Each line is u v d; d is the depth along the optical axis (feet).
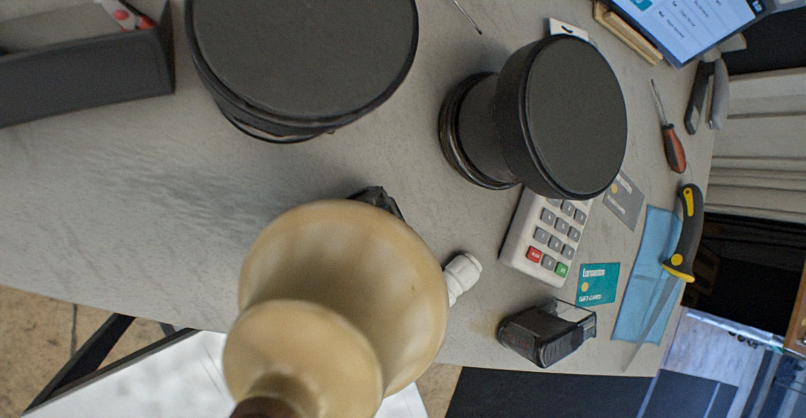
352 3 0.494
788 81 1.413
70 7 0.564
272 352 0.270
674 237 1.561
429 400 4.885
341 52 0.505
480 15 0.978
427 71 0.957
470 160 0.934
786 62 1.353
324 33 0.490
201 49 0.441
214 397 1.276
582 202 1.126
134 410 1.171
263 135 0.772
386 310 0.343
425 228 1.047
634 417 7.322
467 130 0.877
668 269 1.454
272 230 0.421
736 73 1.695
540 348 1.016
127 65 0.536
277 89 0.486
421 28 0.925
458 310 1.141
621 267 1.425
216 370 1.262
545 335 1.042
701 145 1.564
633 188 1.364
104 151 0.715
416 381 4.741
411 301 0.386
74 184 0.701
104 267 0.764
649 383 7.252
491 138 0.805
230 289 0.889
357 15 0.500
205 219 0.836
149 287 0.814
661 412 7.948
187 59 0.741
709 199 4.122
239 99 0.479
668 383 7.724
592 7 1.128
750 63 1.540
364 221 0.402
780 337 3.400
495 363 1.245
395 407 1.568
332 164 0.920
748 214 3.685
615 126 0.738
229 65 0.455
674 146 1.357
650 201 1.434
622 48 1.220
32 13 0.566
